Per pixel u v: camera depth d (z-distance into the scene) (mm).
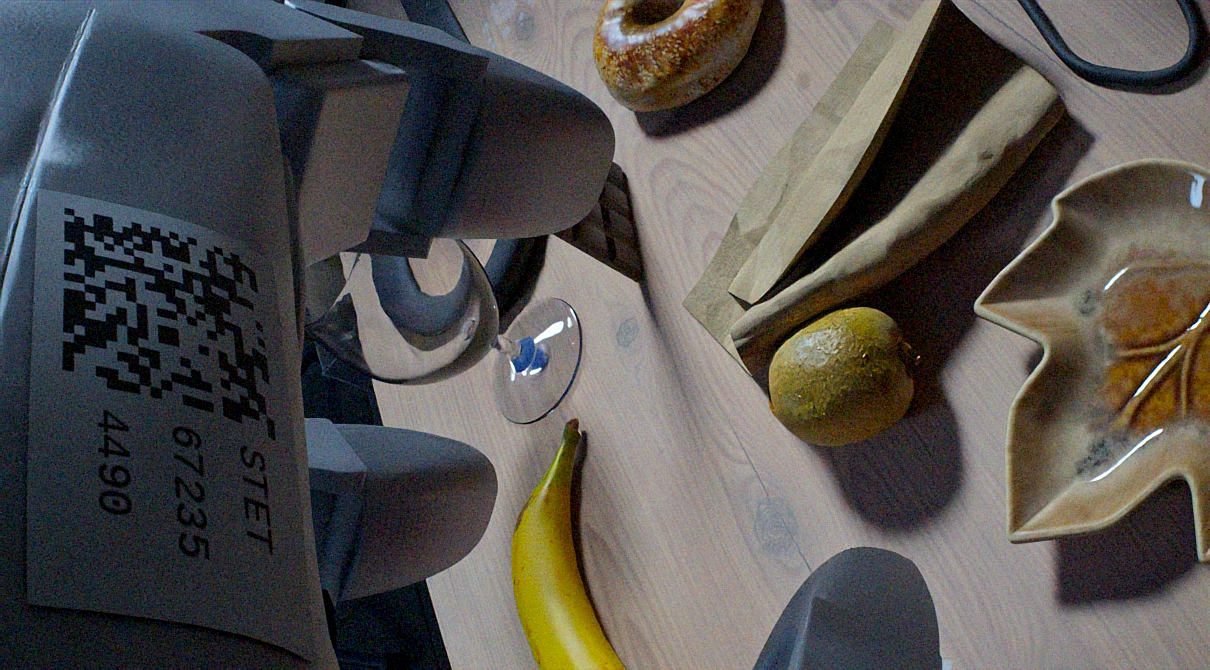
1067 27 399
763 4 522
